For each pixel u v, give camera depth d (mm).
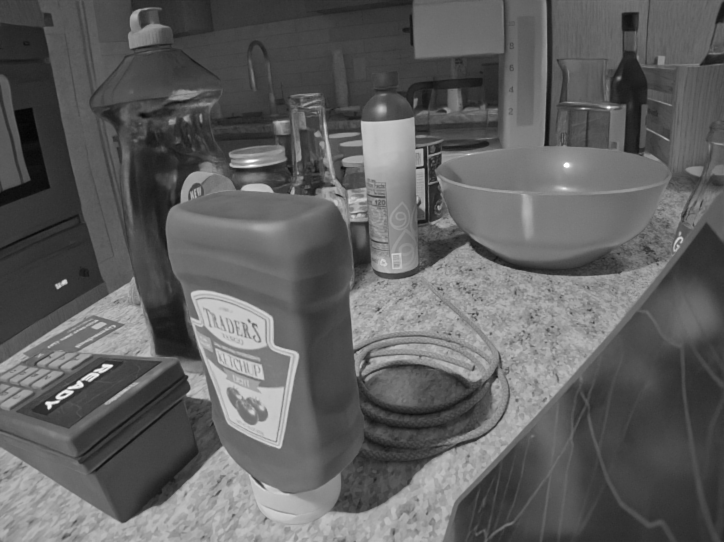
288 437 211
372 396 327
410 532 233
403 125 457
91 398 250
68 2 2328
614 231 433
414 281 509
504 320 418
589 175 597
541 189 629
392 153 463
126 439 243
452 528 195
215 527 243
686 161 820
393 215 487
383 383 348
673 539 76
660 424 100
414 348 388
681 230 299
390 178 472
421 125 2171
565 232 433
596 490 110
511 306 440
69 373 296
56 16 2271
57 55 2317
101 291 1939
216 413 243
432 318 431
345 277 195
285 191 622
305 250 174
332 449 213
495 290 473
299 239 173
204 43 2984
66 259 1762
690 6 1642
